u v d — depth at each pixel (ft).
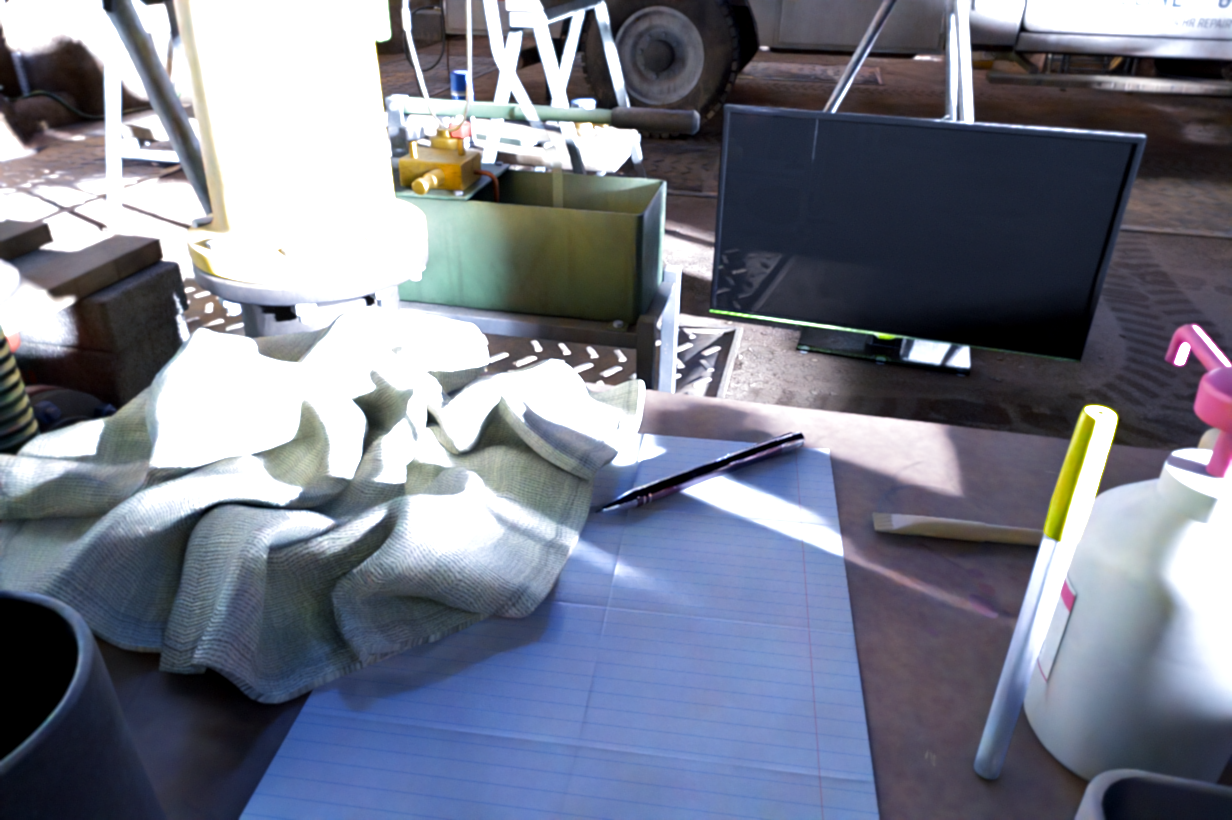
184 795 0.992
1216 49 12.841
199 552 1.190
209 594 1.149
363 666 1.157
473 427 1.547
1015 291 7.313
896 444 1.675
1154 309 8.833
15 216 10.903
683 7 14.145
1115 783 0.786
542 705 1.108
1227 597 0.862
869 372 7.521
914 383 7.355
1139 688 0.935
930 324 7.660
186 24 2.967
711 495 1.514
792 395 7.143
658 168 13.401
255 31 2.899
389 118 4.420
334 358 1.526
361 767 1.025
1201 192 12.637
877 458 1.630
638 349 4.198
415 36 15.246
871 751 1.057
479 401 1.503
